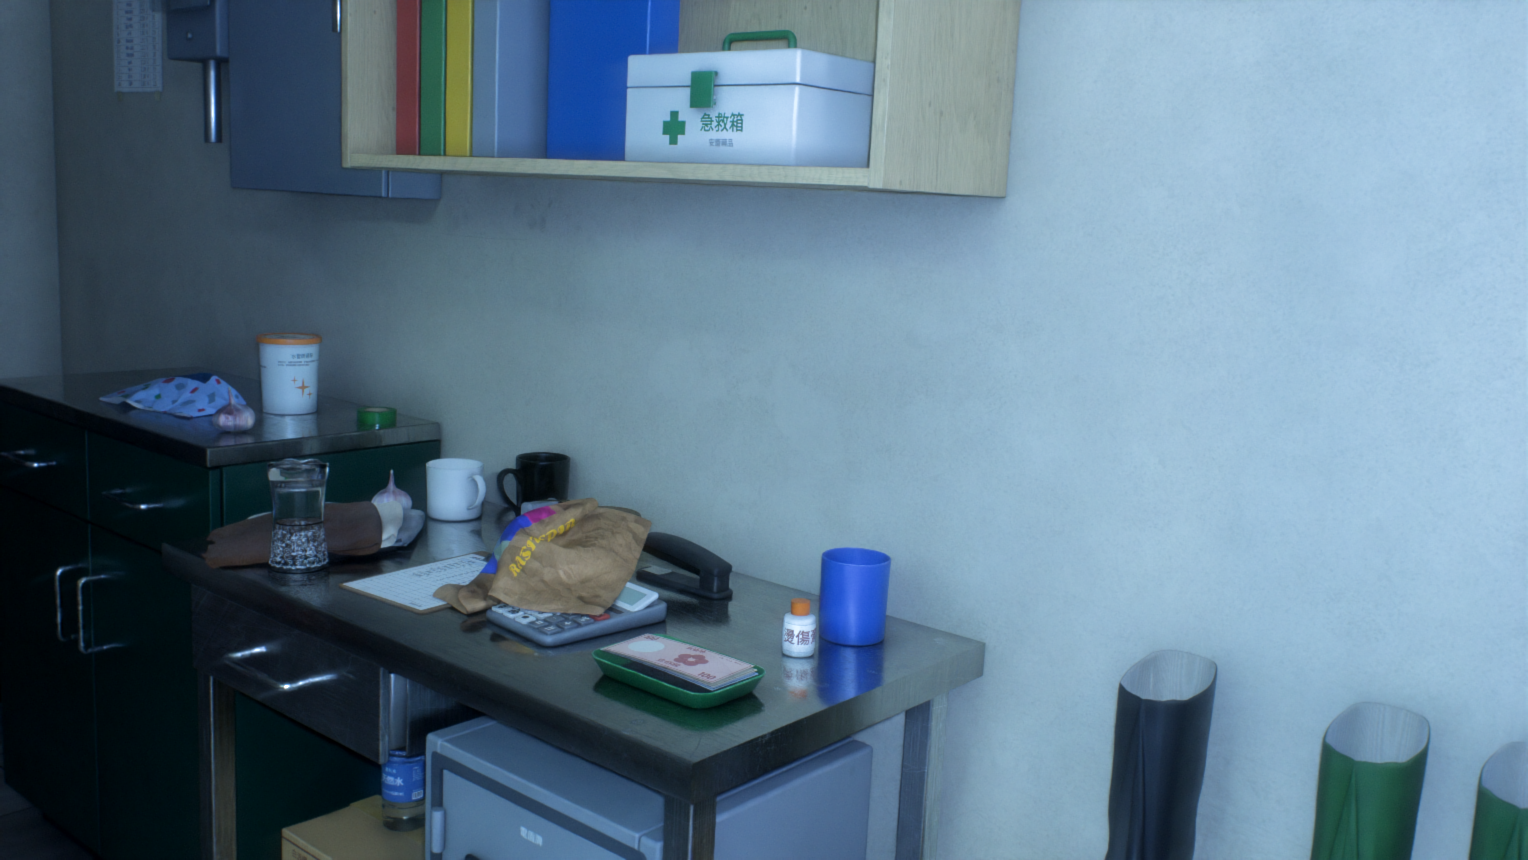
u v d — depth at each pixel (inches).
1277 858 53.73
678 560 67.75
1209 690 51.58
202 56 96.10
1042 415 58.72
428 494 79.01
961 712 62.89
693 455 72.60
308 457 79.69
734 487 70.88
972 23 54.82
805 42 64.74
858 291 64.50
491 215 81.75
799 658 58.09
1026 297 58.70
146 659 82.37
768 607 65.19
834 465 66.42
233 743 73.17
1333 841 46.77
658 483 74.53
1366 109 49.01
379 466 83.54
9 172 117.87
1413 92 47.95
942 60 53.56
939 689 58.92
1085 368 57.19
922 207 61.73
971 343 60.71
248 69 89.92
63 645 90.28
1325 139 50.03
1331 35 49.56
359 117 74.70
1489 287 46.95
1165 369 54.89
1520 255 46.24
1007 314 59.38
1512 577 47.32
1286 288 51.45
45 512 90.19
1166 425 55.08
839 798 60.53
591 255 76.34
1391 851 46.23
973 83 55.51
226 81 100.25
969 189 56.44
